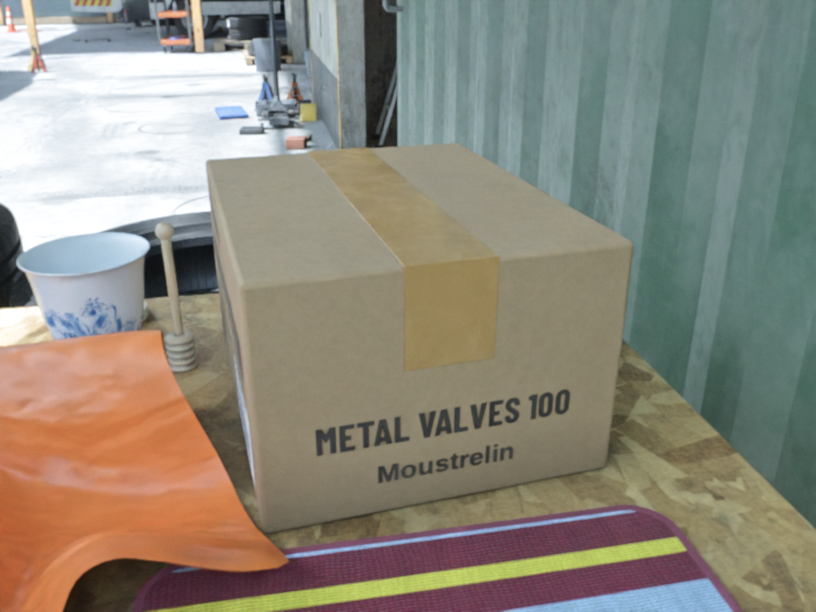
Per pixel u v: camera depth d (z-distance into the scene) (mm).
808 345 584
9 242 1138
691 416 498
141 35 14014
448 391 391
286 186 491
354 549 379
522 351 395
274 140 5115
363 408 380
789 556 377
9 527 377
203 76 8316
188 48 10668
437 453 405
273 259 367
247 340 348
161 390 407
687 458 455
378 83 5072
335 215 432
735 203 644
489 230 407
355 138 4586
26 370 411
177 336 549
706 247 713
